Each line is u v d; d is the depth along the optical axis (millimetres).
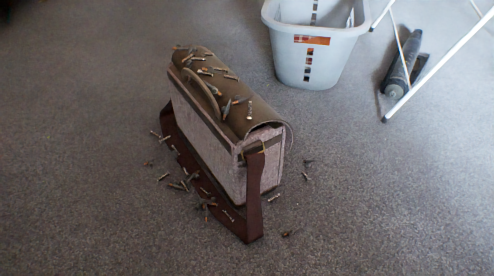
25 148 996
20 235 793
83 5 1716
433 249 768
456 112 1113
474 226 811
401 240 784
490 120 1084
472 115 1102
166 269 735
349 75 1265
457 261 748
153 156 973
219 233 798
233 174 741
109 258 753
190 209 845
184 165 945
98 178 915
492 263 745
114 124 1071
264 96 1173
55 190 886
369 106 1135
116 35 1489
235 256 757
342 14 1358
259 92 1190
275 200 865
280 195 876
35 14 1642
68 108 1128
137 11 1664
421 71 1199
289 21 1420
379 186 896
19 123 1075
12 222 818
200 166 943
